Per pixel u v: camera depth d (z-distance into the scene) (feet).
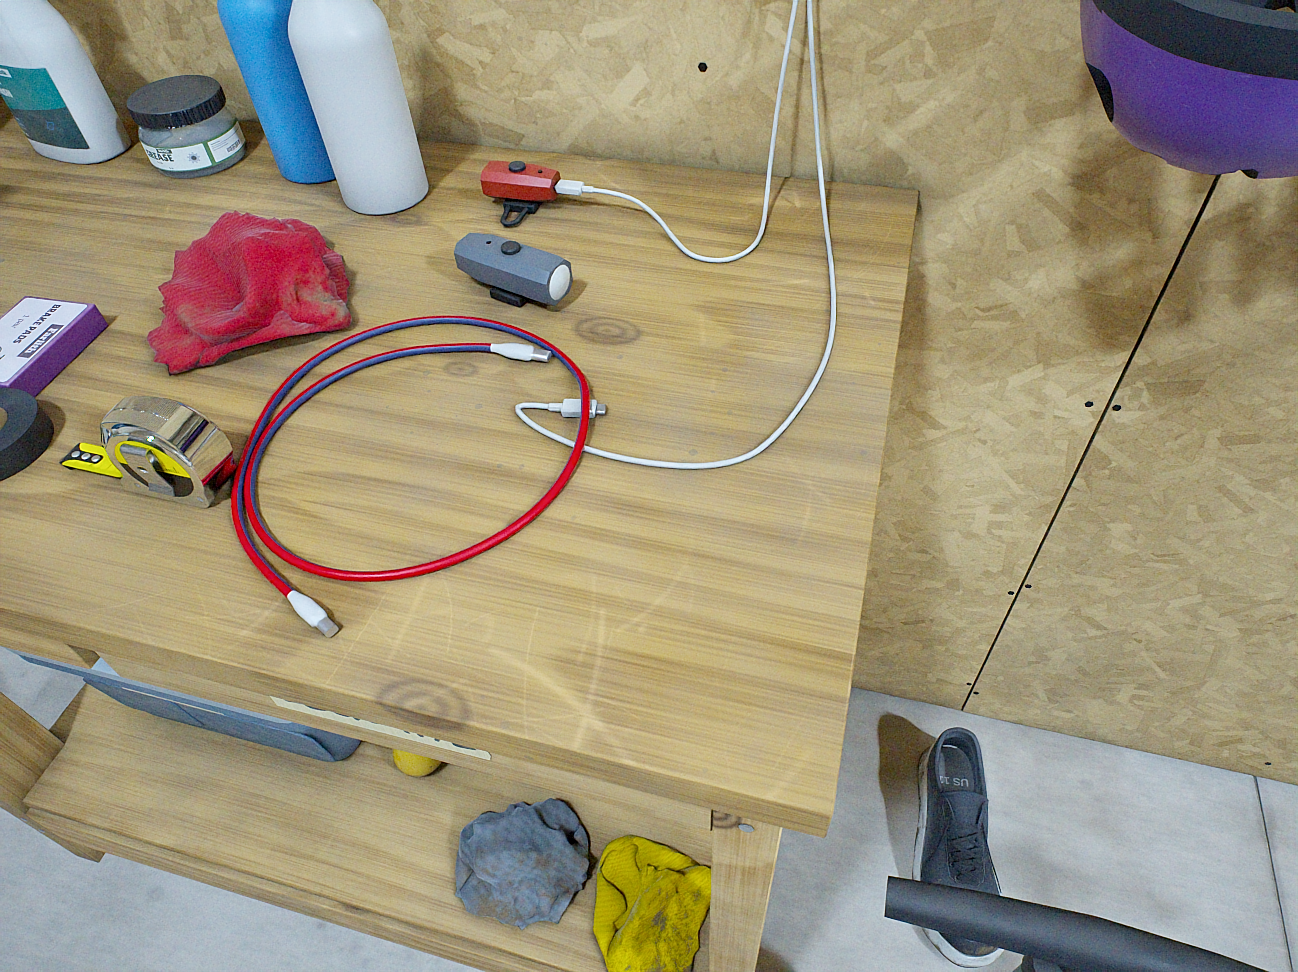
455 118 2.625
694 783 1.287
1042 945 1.739
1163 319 2.489
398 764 3.438
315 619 1.462
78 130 2.553
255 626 1.489
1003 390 2.819
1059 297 2.525
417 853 3.341
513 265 1.989
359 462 1.744
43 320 1.996
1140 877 3.800
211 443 1.617
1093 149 2.200
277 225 2.090
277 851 3.365
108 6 2.663
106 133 2.606
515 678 1.403
